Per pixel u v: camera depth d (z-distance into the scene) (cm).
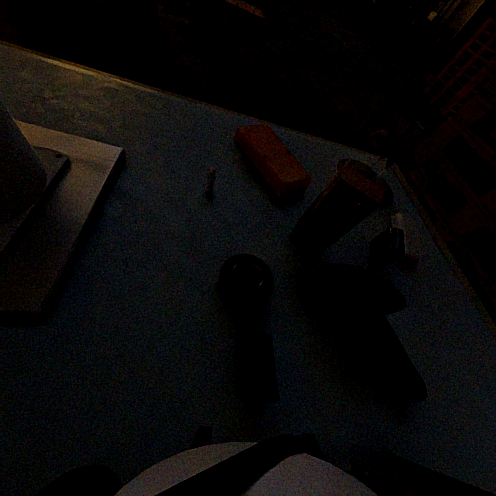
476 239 112.3
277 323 22.0
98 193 21.5
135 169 25.9
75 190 20.9
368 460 18.4
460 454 21.3
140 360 16.8
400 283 31.0
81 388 15.0
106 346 16.6
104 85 31.8
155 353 17.4
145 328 18.0
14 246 16.9
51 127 25.1
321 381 20.5
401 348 20.0
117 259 20.1
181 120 33.6
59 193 20.2
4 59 28.0
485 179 128.3
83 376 15.3
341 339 23.4
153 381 16.4
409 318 28.2
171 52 232.6
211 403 16.9
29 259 16.8
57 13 175.2
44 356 15.2
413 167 108.3
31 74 28.2
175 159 28.9
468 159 137.8
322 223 23.8
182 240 23.2
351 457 18.1
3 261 16.2
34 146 21.3
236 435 16.4
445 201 123.6
